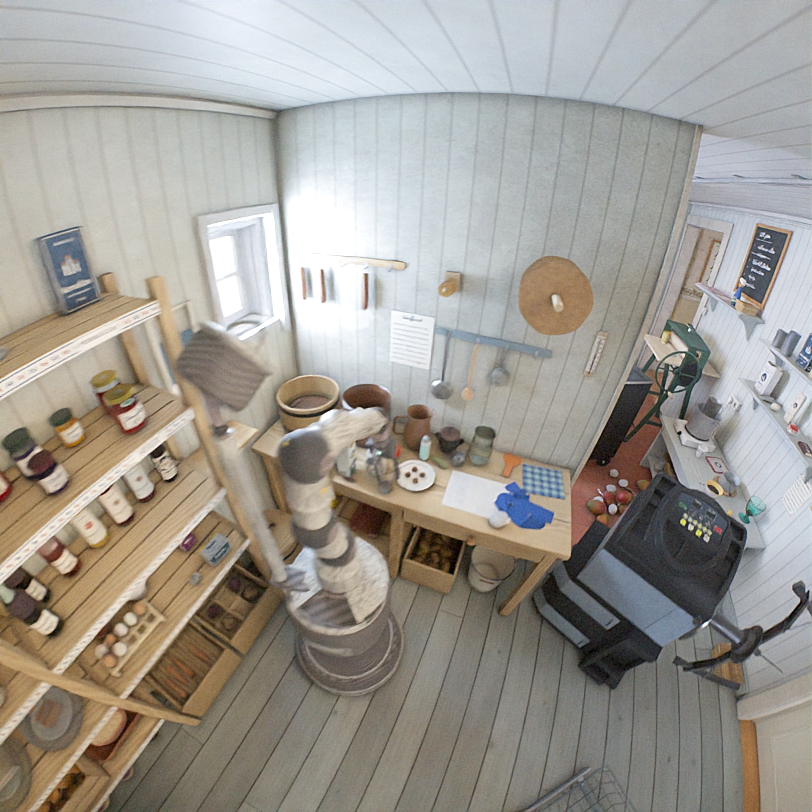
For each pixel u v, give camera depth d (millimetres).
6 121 403
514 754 991
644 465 2472
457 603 1671
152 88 645
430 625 1570
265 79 752
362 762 1002
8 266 533
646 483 2208
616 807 686
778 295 1461
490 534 1216
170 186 893
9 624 539
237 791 840
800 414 1184
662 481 1169
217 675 1178
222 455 647
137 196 803
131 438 749
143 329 958
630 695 1110
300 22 441
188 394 851
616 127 760
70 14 235
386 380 1675
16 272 555
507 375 1356
